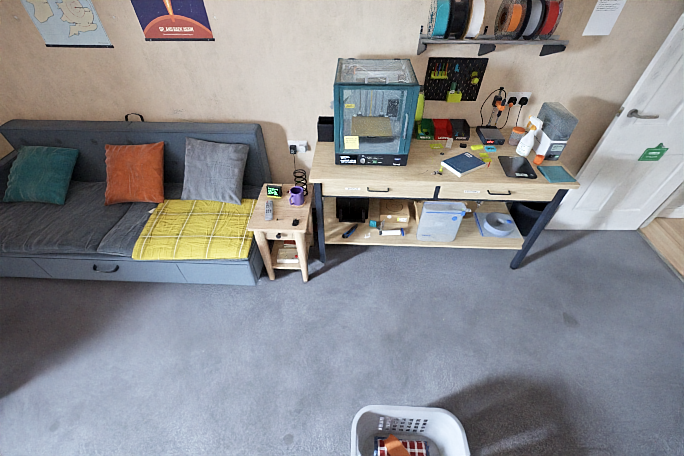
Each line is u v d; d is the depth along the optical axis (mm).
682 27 1515
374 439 1479
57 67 1993
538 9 1511
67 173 2135
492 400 1626
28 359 1790
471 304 2039
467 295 2089
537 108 2041
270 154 2386
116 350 1826
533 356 1792
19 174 2076
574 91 1955
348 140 1662
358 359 1783
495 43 1622
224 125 2110
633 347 1828
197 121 2218
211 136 2070
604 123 2093
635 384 1680
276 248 2202
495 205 2428
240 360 1781
